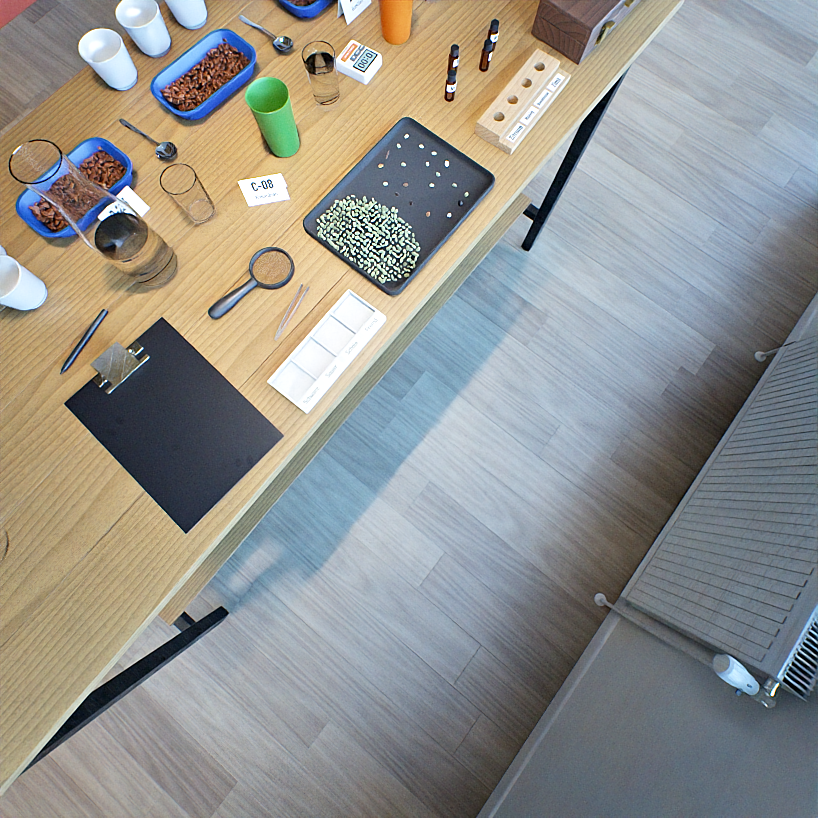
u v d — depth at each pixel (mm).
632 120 1946
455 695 1450
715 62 2021
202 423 674
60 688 597
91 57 772
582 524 1573
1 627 612
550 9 788
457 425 1643
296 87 813
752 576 1000
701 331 1737
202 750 1407
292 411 683
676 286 1777
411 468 1607
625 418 1658
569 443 1634
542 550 1552
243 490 656
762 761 810
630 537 1565
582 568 1541
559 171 1353
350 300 720
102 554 635
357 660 1469
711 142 1927
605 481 1606
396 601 1510
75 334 705
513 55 835
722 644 946
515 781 1349
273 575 1522
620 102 1966
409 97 812
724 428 1654
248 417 677
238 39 797
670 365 1705
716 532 1197
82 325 708
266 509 1337
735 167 1901
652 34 856
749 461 1288
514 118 773
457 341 1714
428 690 1453
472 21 852
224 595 1506
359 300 712
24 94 1933
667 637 1128
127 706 1431
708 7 2090
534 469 1612
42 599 621
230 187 766
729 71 2011
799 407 1255
